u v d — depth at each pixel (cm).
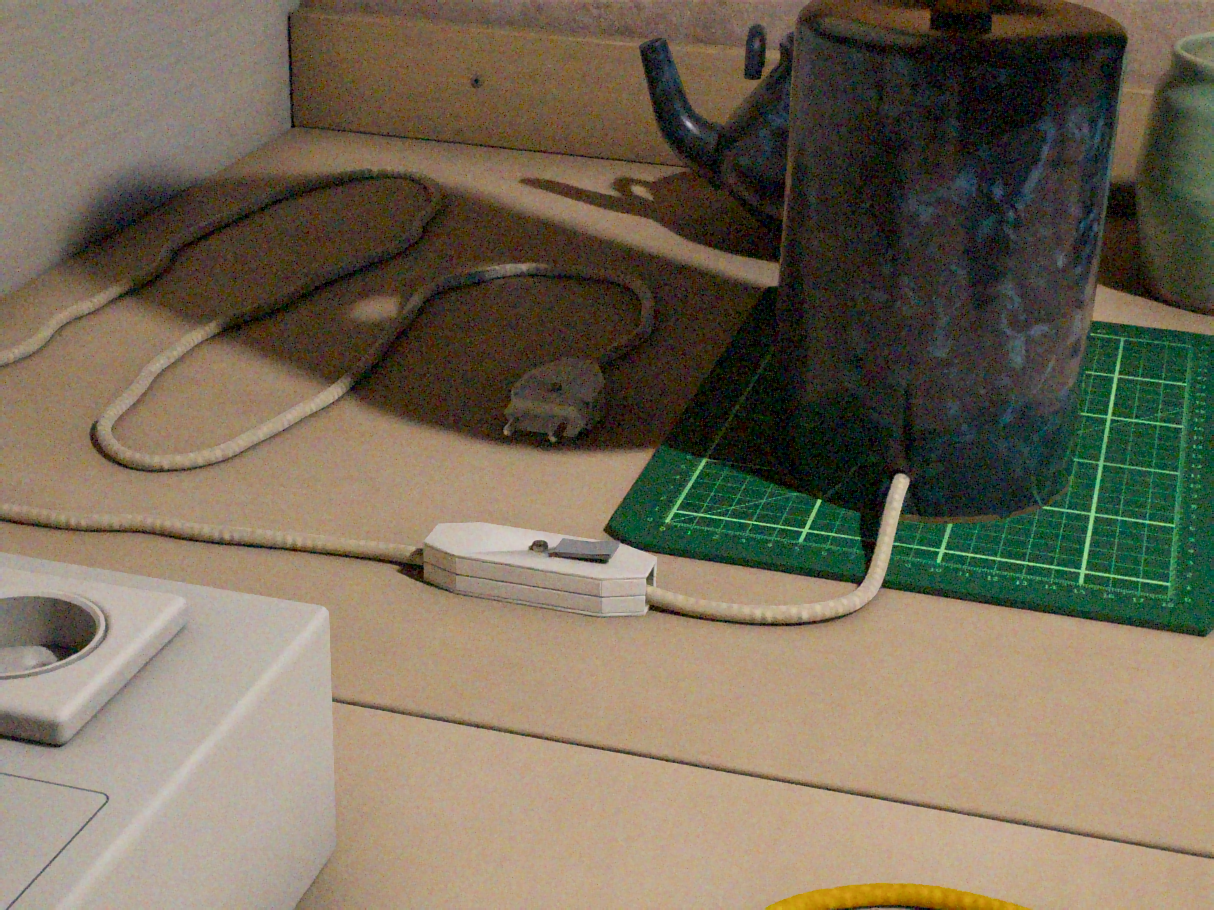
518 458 81.5
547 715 63.7
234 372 89.1
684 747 62.3
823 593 71.7
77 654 48.2
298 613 52.2
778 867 56.7
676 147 106.9
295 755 51.6
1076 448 83.2
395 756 61.3
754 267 104.1
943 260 72.3
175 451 81.2
